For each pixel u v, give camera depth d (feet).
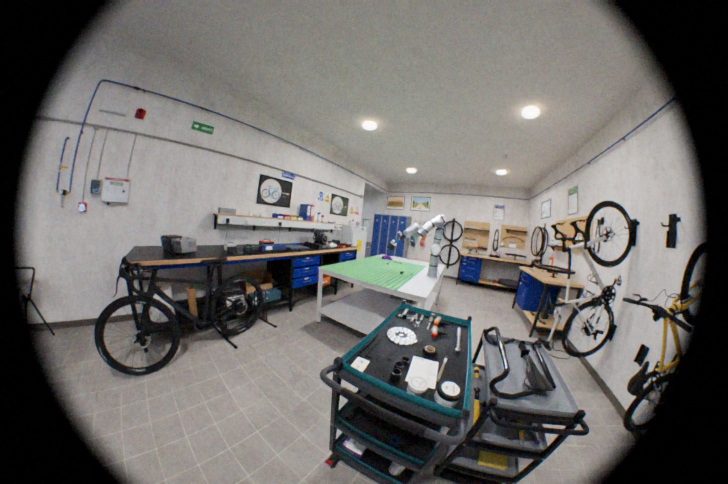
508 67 2.988
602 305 2.457
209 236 6.108
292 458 1.666
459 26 2.386
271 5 2.128
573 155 5.217
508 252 13.445
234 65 4.034
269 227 8.705
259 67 4.379
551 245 7.333
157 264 3.046
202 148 5.171
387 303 8.165
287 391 3.317
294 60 4.256
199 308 4.884
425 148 10.090
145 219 3.799
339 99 6.420
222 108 5.427
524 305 7.251
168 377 2.245
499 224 13.965
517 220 12.984
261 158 7.683
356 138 10.030
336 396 1.663
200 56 3.155
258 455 1.532
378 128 8.574
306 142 9.866
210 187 5.877
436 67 3.998
